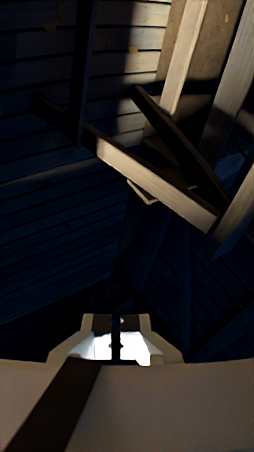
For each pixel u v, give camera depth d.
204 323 1.503
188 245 1.387
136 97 1.102
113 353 2.133
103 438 0.069
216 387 0.085
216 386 0.085
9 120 0.946
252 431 0.067
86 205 1.518
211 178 0.750
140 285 1.943
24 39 0.770
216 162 1.181
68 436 0.061
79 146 0.848
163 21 0.958
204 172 0.771
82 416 0.076
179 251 1.442
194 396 0.082
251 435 0.065
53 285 1.937
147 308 1.986
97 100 1.088
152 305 1.966
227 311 1.310
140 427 0.072
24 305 1.922
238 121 1.410
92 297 2.448
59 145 1.145
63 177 1.286
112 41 0.926
